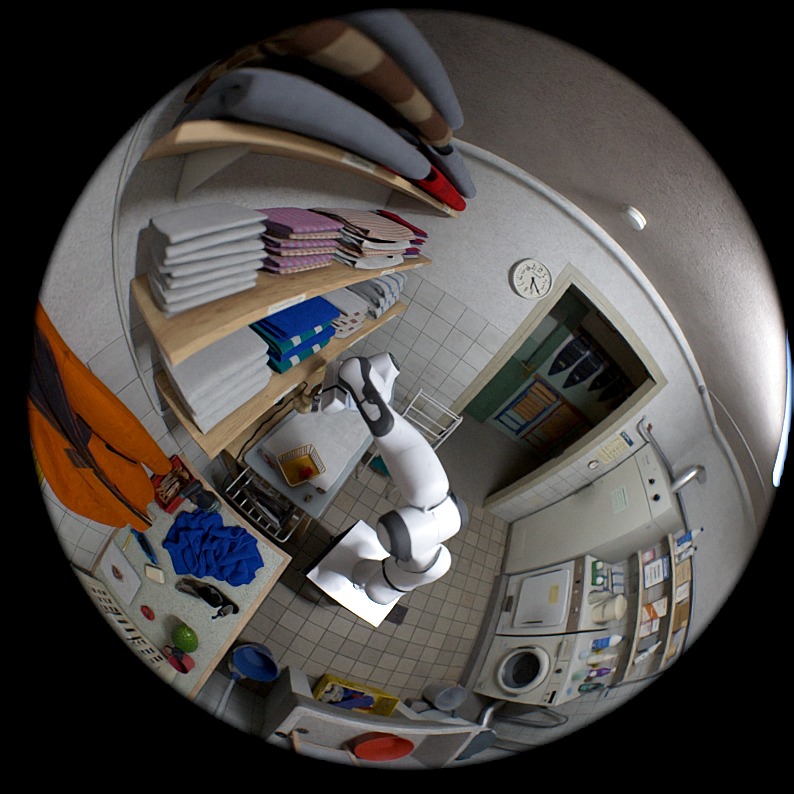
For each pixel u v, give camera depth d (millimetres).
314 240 459
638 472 1099
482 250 1086
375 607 721
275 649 672
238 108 52
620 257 776
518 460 2990
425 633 1149
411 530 416
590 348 2184
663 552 724
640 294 810
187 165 152
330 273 545
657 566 631
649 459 1053
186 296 235
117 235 110
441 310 1356
